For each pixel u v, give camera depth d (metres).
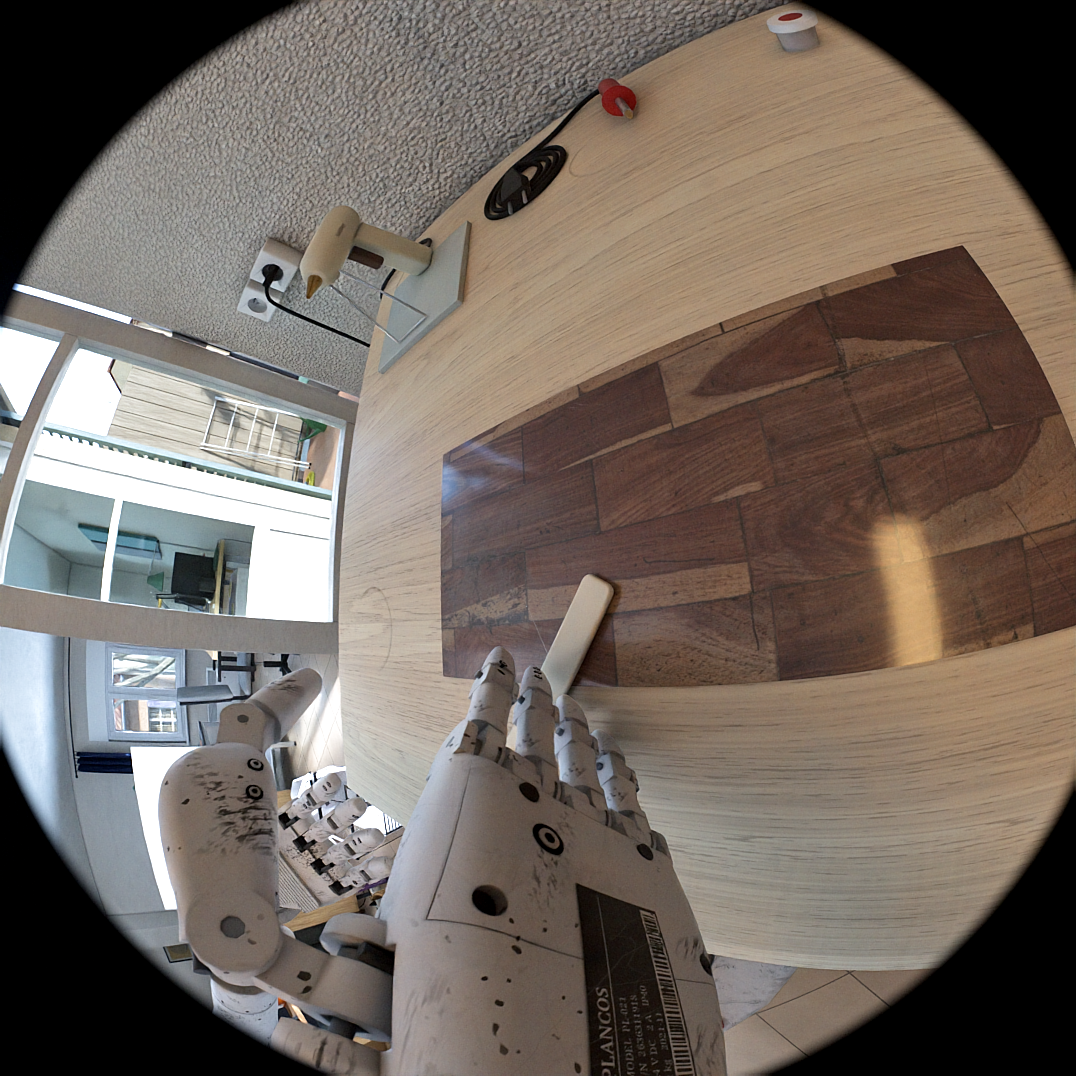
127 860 1.872
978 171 0.069
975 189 0.074
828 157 0.127
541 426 0.232
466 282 0.336
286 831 0.183
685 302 0.181
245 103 0.207
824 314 0.133
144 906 1.729
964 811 0.068
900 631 0.102
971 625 0.085
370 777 0.305
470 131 0.331
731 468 0.155
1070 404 0.060
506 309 0.281
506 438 0.250
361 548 0.368
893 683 0.101
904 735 0.093
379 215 0.436
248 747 0.062
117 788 2.171
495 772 0.079
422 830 0.058
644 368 0.191
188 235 0.350
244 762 0.057
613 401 0.201
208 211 0.329
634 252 0.208
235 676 3.753
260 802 0.050
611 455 0.196
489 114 0.311
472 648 0.238
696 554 0.160
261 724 0.071
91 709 2.240
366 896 1.592
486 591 0.238
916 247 0.102
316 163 0.326
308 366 0.742
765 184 0.153
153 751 1.637
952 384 0.096
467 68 0.247
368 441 0.404
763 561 0.141
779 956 0.090
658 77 0.222
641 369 0.192
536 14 0.187
